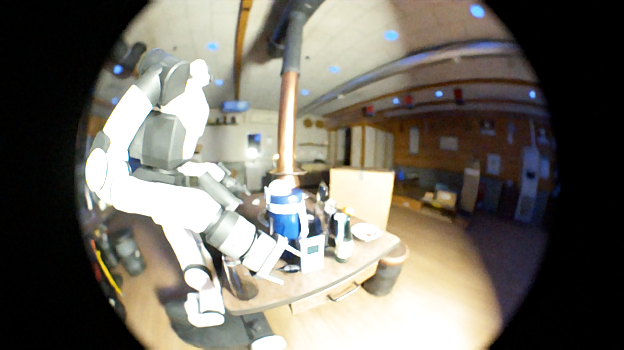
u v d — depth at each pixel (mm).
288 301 307
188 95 262
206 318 333
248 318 501
